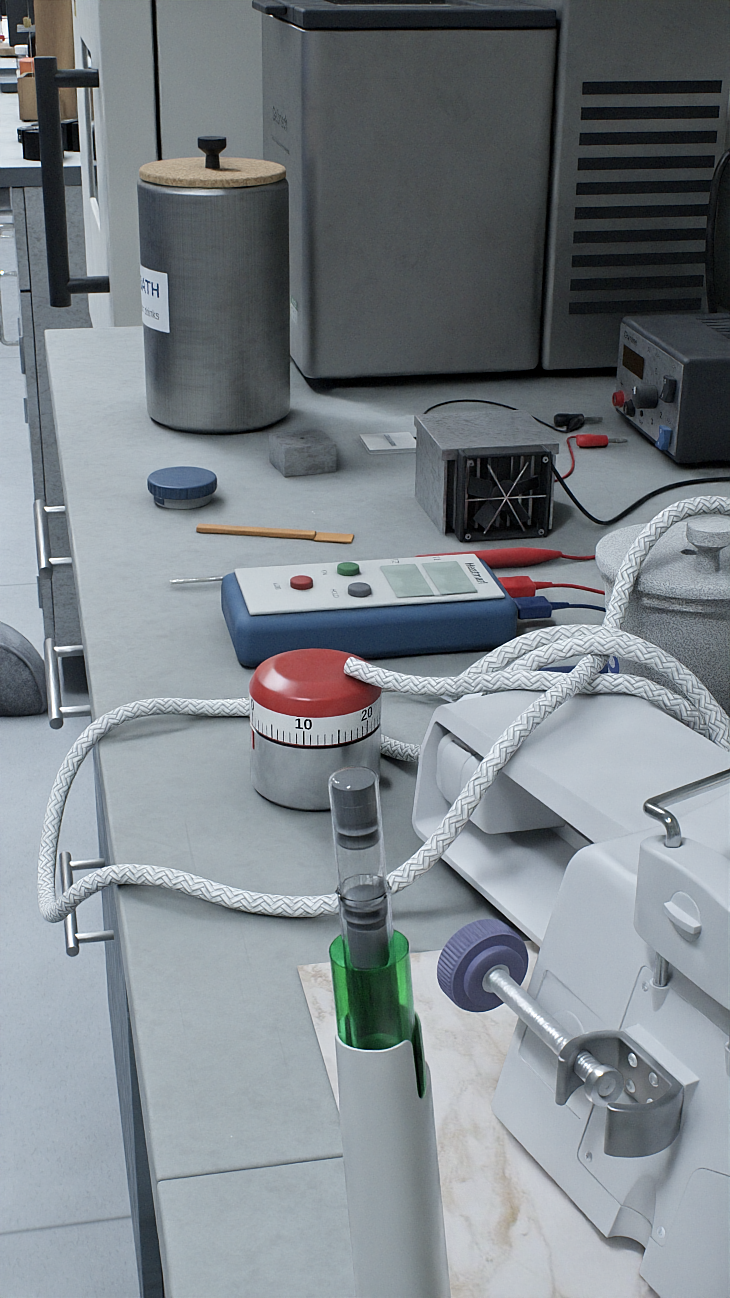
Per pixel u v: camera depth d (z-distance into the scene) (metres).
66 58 3.015
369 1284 0.413
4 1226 1.785
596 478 1.236
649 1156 0.514
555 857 0.723
